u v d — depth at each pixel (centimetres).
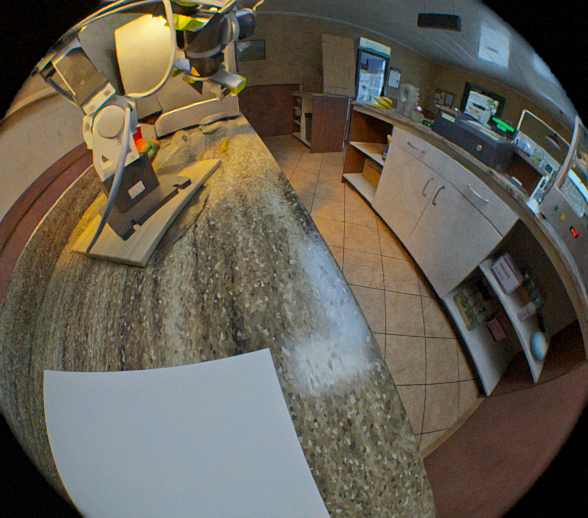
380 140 156.4
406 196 109.2
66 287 13.7
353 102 116.5
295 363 11.3
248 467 6.9
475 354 72.0
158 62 26.9
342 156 243.9
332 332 12.5
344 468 6.9
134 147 15.2
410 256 130.7
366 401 9.6
